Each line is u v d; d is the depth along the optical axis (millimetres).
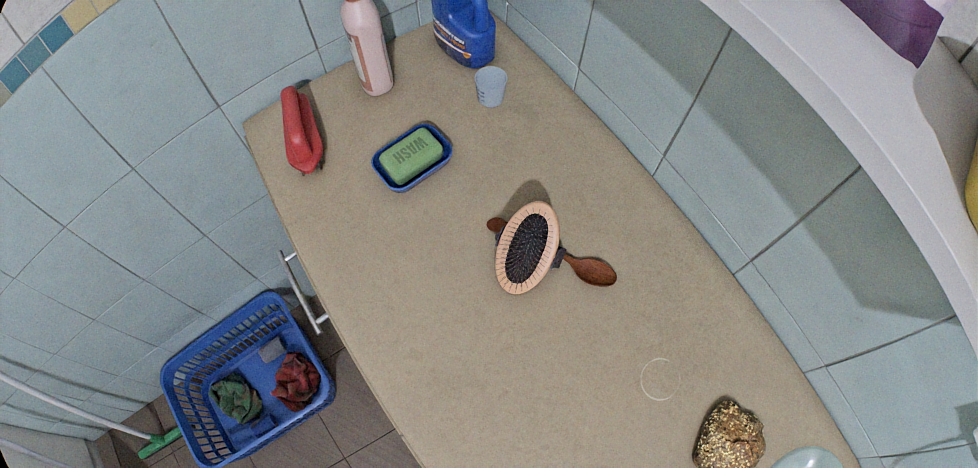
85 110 516
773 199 535
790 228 532
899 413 445
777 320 636
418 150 708
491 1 875
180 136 708
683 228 712
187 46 585
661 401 608
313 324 736
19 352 687
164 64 578
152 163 701
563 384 617
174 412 1115
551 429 593
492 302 660
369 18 643
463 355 630
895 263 390
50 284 671
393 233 697
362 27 646
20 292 607
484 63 816
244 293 1240
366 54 697
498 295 664
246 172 898
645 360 631
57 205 580
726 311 660
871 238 411
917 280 366
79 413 870
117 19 457
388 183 719
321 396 1173
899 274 389
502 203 720
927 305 360
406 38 855
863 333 475
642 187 738
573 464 574
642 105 675
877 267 418
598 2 620
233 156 839
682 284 676
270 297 1278
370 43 680
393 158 702
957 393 337
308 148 689
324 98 795
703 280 679
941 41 233
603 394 612
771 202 541
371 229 698
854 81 196
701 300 666
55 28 381
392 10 807
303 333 1395
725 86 510
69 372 890
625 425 595
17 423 807
